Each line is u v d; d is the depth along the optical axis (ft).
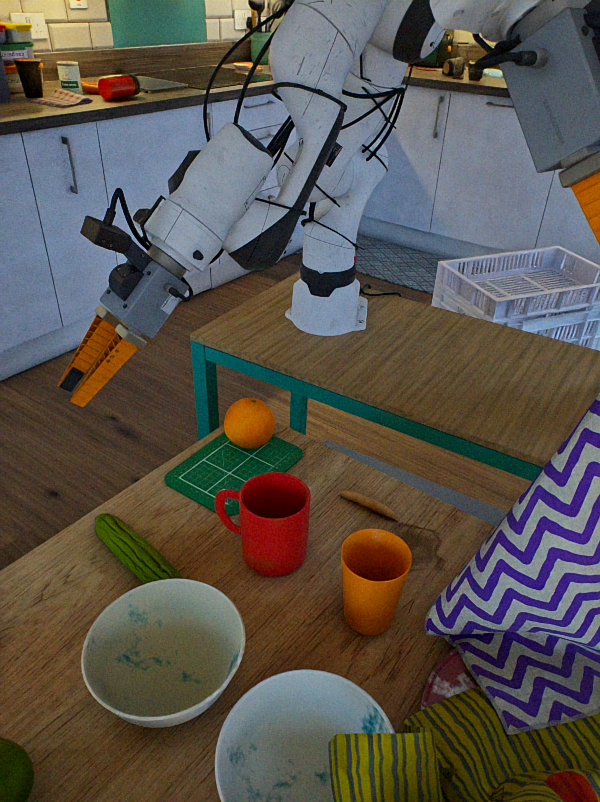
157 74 9.942
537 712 1.969
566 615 1.911
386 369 4.149
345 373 4.091
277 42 2.770
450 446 3.708
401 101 3.637
